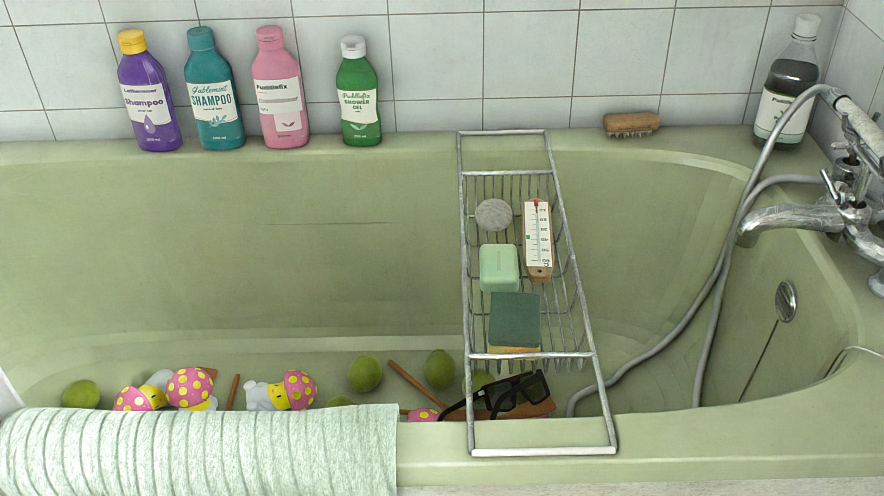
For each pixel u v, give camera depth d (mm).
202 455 791
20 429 805
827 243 1069
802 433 814
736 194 1244
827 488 852
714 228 1296
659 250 1368
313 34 1238
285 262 1428
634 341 1445
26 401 1408
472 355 907
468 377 879
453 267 1433
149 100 1247
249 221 1378
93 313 1477
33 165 1305
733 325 1273
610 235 1376
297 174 1323
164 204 1357
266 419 812
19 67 1271
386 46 1252
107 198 1347
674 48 1254
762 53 1260
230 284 1454
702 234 1315
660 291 1402
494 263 1072
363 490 785
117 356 1489
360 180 1330
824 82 1275
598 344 1464
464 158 1305
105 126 1341
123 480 795
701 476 809
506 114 1329
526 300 1002
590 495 857
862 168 984
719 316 1314
